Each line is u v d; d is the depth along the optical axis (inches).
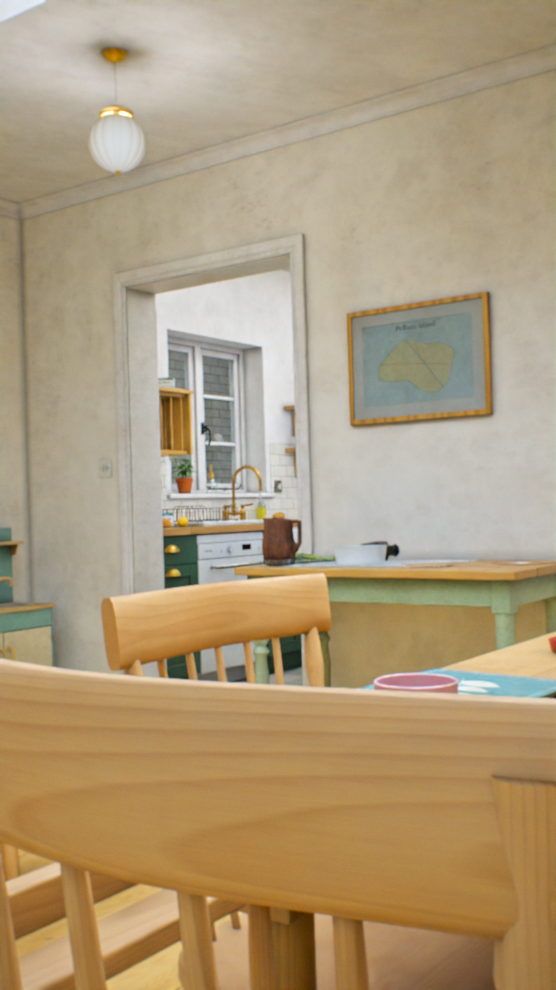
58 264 206.37
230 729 13.14
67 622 205.59
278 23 134.95
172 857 13.53
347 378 166.63
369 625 164.55
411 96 158.41
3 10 131.83
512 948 11.68
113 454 197.74
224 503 264.31
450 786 11.91
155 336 201.38
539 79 147.33
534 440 148.16
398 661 161.50
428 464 158.17
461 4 131.27
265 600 58.67
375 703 12.42
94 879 24.33
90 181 197.03
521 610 149.50
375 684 31.34
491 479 152.10
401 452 160.91
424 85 155.73
